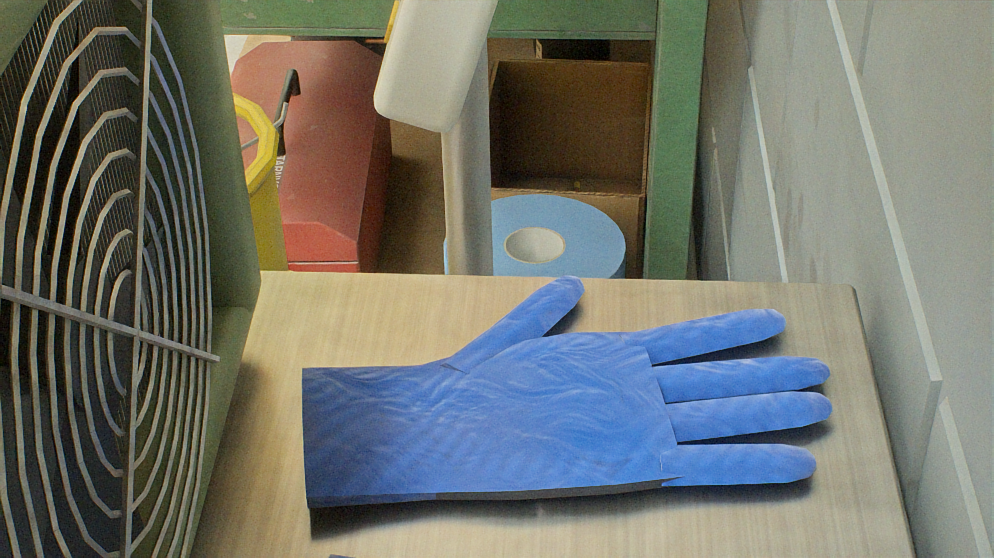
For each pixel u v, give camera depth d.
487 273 0.977
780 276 0.987
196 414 0.501
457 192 0.931
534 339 0.616
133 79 0.423
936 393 0.558
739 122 1.286
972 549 0.494
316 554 0.534
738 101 1.298
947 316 0.535
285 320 0.648
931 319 0.559
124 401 0.529
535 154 1.882
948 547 0.526
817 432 0.582
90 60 0.490
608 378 0.588
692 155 1.247
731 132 1.355
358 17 1.230
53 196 0.453
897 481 0.561
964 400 0.508
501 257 1.438
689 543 0.535
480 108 0.895
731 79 1.366
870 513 0.545
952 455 0.524
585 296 0.657
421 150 1.969
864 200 0.698
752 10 1.198
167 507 0.506
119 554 0.408
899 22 0.629
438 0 0.745
